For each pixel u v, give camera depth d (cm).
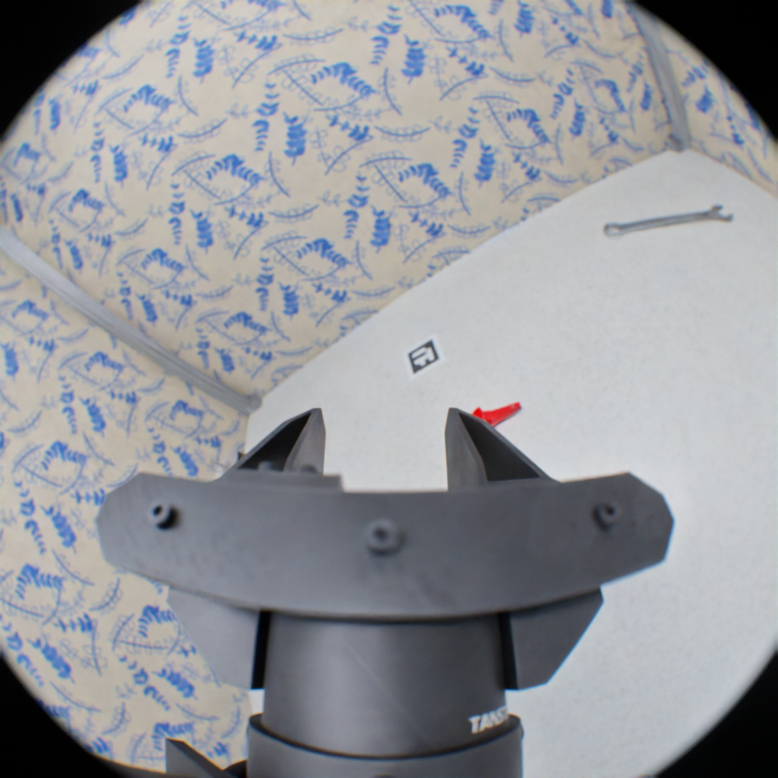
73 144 20.8
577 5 14.0
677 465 22.1
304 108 31.9
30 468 25.6
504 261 49.4
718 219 24.5
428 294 57.0
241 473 5.6
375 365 56.3
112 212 34.3
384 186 44.2
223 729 27.0
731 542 14.6
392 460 44.5
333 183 42.5
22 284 29.6
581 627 5.3
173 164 32.8
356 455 49.0
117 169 29.0
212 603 5.9
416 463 41.9
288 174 39.8
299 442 9.1
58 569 23.1
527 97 32.0
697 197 28.3
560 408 33.3
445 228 51.4
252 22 18.0
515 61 26.8
